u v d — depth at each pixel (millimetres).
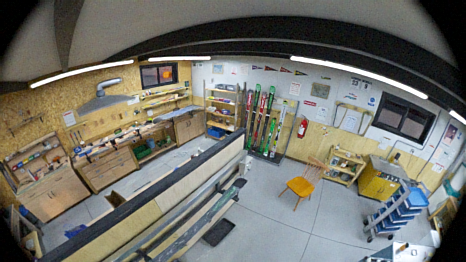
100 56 1431
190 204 1137
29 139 1131
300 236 1751
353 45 421
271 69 2862
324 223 1900
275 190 2670
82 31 401
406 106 1582
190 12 530
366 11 226
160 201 921
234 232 1885
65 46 266
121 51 1429
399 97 1581
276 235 1814
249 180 2920
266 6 436
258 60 2914
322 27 456
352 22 359
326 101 2541
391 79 767
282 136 3445
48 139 1429
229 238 1790
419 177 1604
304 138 3150
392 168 1828
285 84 2861
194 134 4250
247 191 2654
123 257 607
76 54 833
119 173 2554
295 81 2717
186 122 3806
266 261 1436
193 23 734
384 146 2095
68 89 1631
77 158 1831
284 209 2257
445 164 1012
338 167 2630
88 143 2262
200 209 1363
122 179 2651
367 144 2334
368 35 353
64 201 1518
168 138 3690
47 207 1176
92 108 1819
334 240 1568
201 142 4188
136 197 798
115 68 2285
